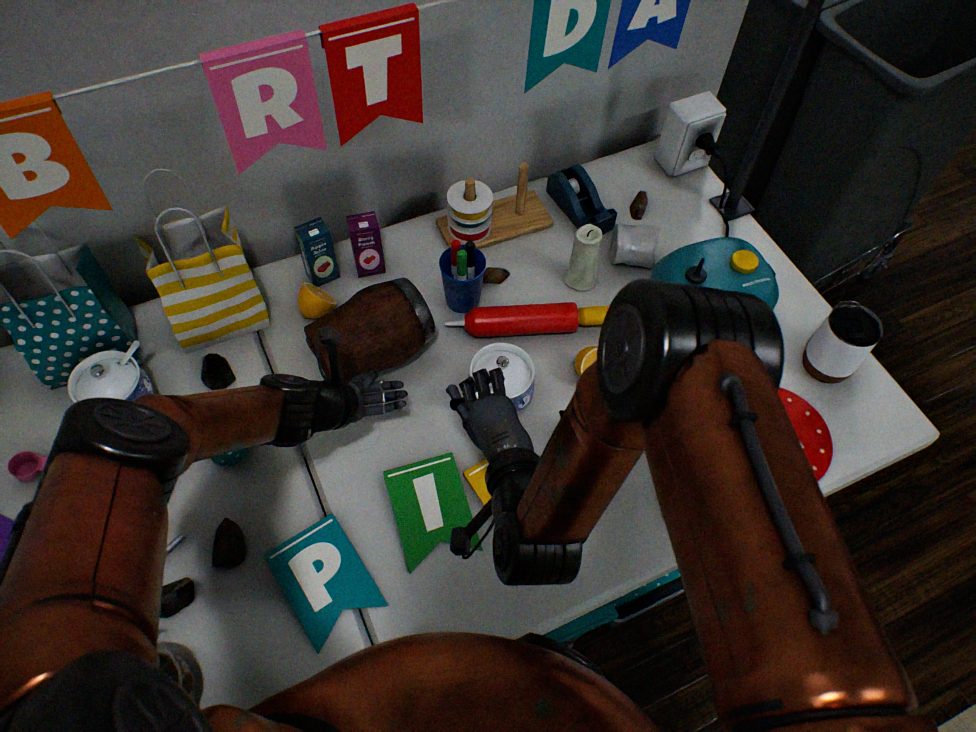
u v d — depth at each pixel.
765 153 1.958
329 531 1.058
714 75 1.500
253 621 1.004
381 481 1.115
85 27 0.923
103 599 0.406
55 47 0.926
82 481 0.514
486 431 0.809
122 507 0.505
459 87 1.245
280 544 1.044
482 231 1.337
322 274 1.288
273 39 0.768
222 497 1.095
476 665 0.507
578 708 0.493
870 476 1.960
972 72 1.535
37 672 0.347
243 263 1.123
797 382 1.232
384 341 1.123
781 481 0.395
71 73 0.958
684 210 1.430
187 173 1.148
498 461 0.771
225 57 0.751
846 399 1.217
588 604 1.034
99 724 0.303
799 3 1.568
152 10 0.942
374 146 1.263
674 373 0.453
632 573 1.054
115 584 0.433
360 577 1.032
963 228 2.442
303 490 1.104
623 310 0.493
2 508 1.076
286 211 1.291
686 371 0.447
